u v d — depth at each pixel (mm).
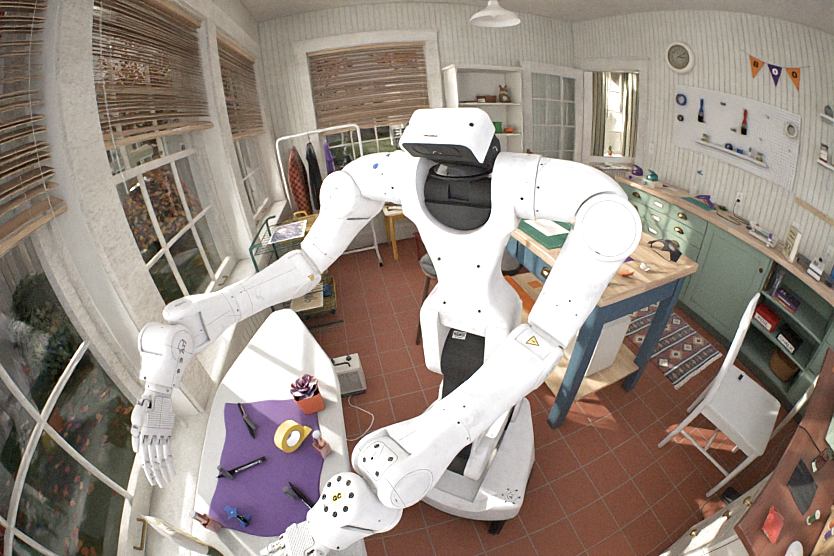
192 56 920
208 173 1356
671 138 2042
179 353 427
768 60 683
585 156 3482
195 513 375
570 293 429
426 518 1128
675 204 1819
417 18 2320
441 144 383
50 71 186
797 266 887
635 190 2238
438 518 1123
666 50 1584
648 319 2016
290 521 451
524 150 3192
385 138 3090
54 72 196
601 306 931
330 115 2727
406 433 388
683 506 853
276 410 689
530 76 2722
